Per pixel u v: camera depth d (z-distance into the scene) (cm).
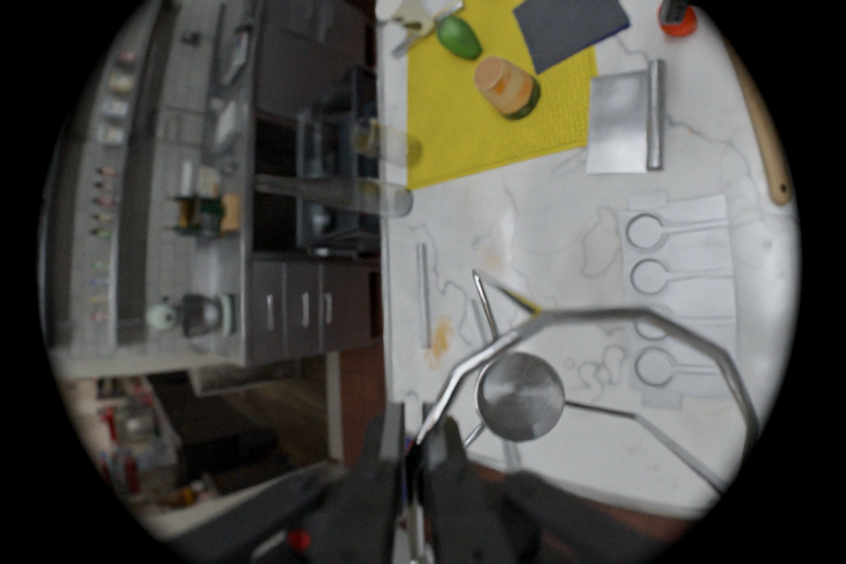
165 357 170.8
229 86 186.3
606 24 45.2
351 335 189.1
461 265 63.7
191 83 191.1
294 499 7.4
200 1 193.6
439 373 66.7
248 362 146.4
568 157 50.0
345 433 243.5
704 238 37.2
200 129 194.8
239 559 5.9
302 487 7.7
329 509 7.7
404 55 77.6
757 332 32.8
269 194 225.4
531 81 50.8
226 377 246.6
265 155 215.4
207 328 149.0
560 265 50.5
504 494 7.9
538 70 53.0
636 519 109.4
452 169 65.6
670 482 37.9
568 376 48.9
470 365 10.2
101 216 143.6
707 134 37.0
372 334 223.9
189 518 163.2
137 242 167.1
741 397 9.3
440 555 6.5
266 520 6.7
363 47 214.1
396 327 76.1
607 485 43.6
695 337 9.7
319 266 179.2
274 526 6.6
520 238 55.4
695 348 9.8
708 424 35.7
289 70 173.7
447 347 65.4
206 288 187.9
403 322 74.5
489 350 10.2
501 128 58.1
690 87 38.1
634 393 42.4
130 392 622.3
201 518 165.2
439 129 68.4
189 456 289.5
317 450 272.3
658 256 40.9
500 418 23.9
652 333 41.0
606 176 46.1
